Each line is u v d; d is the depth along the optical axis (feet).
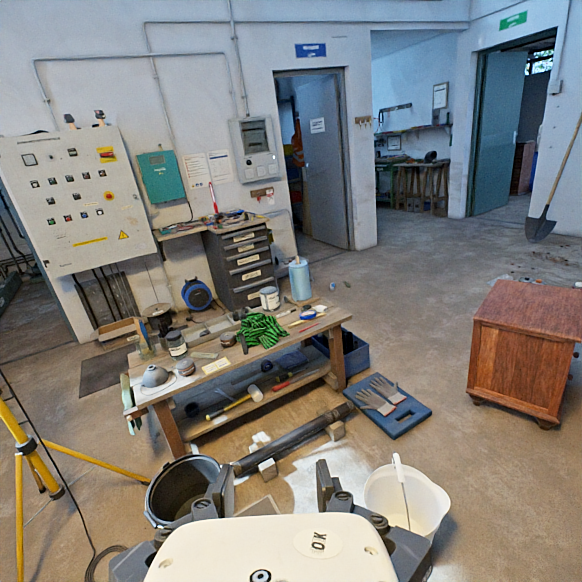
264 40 9.966
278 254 12.435
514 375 5.318
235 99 10.090
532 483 4.645
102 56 8.240
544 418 5.186
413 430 5.704
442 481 4.845
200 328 6.389
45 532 4.981
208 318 10.529
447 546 4.111
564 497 4.426
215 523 0.522
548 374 4.978
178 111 9.481
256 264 9.797
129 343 9.784
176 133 9.628
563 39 10.949
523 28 11.842
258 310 6.802
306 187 17.087
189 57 9.207
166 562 0.447
